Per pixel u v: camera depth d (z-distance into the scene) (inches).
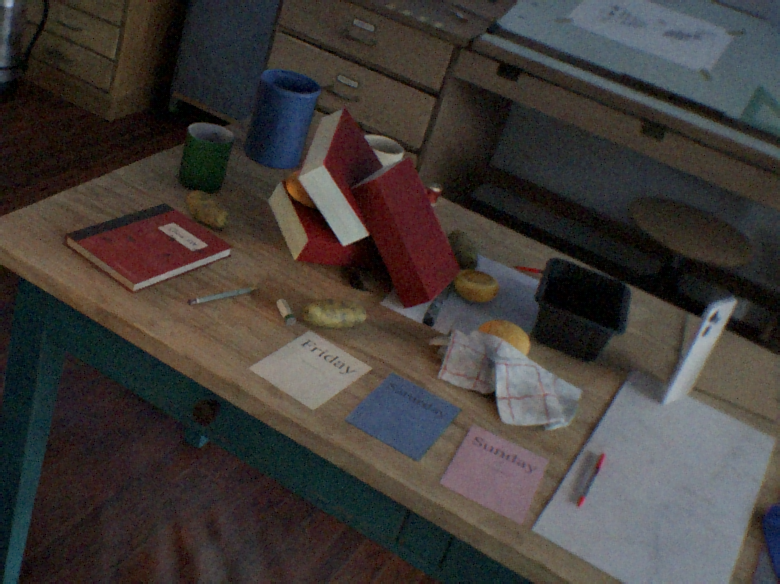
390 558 88.52
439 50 119.53
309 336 59.47
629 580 47.49
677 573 48.54
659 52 117.38
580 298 67.90
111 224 64.27
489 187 154.26
